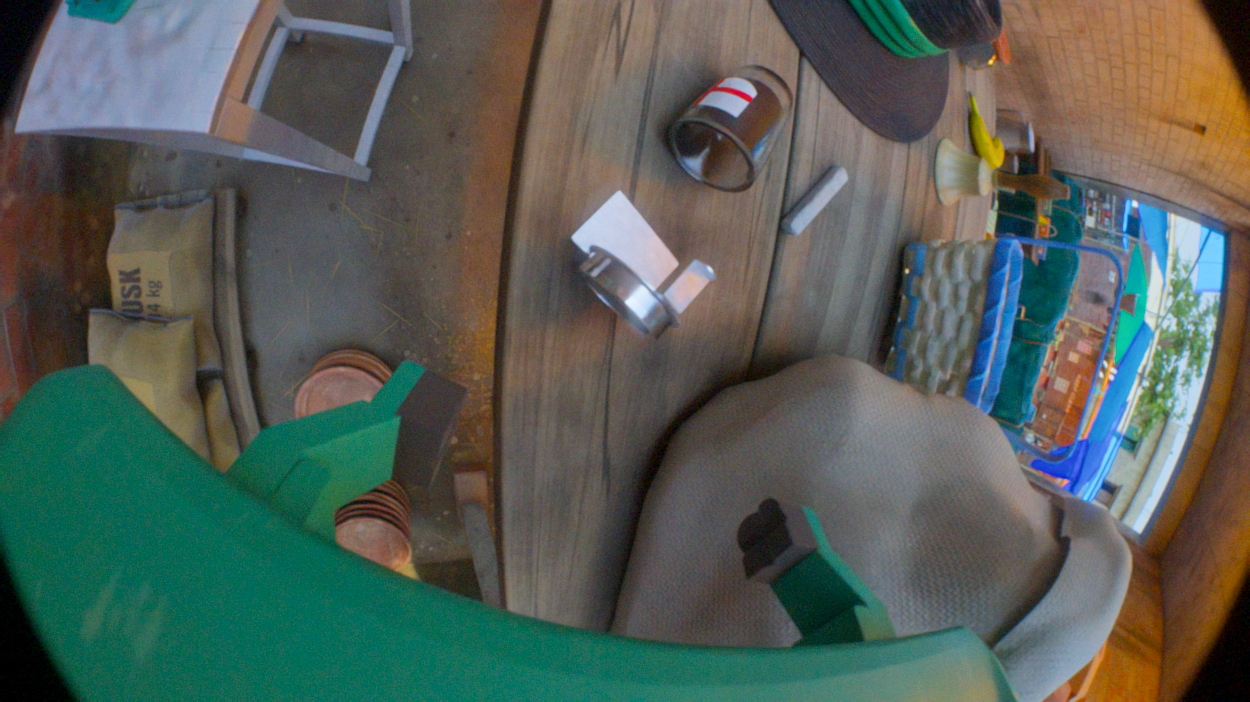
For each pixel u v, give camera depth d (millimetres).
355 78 781
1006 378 2299
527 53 967
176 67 118
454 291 1107
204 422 610
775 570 86
